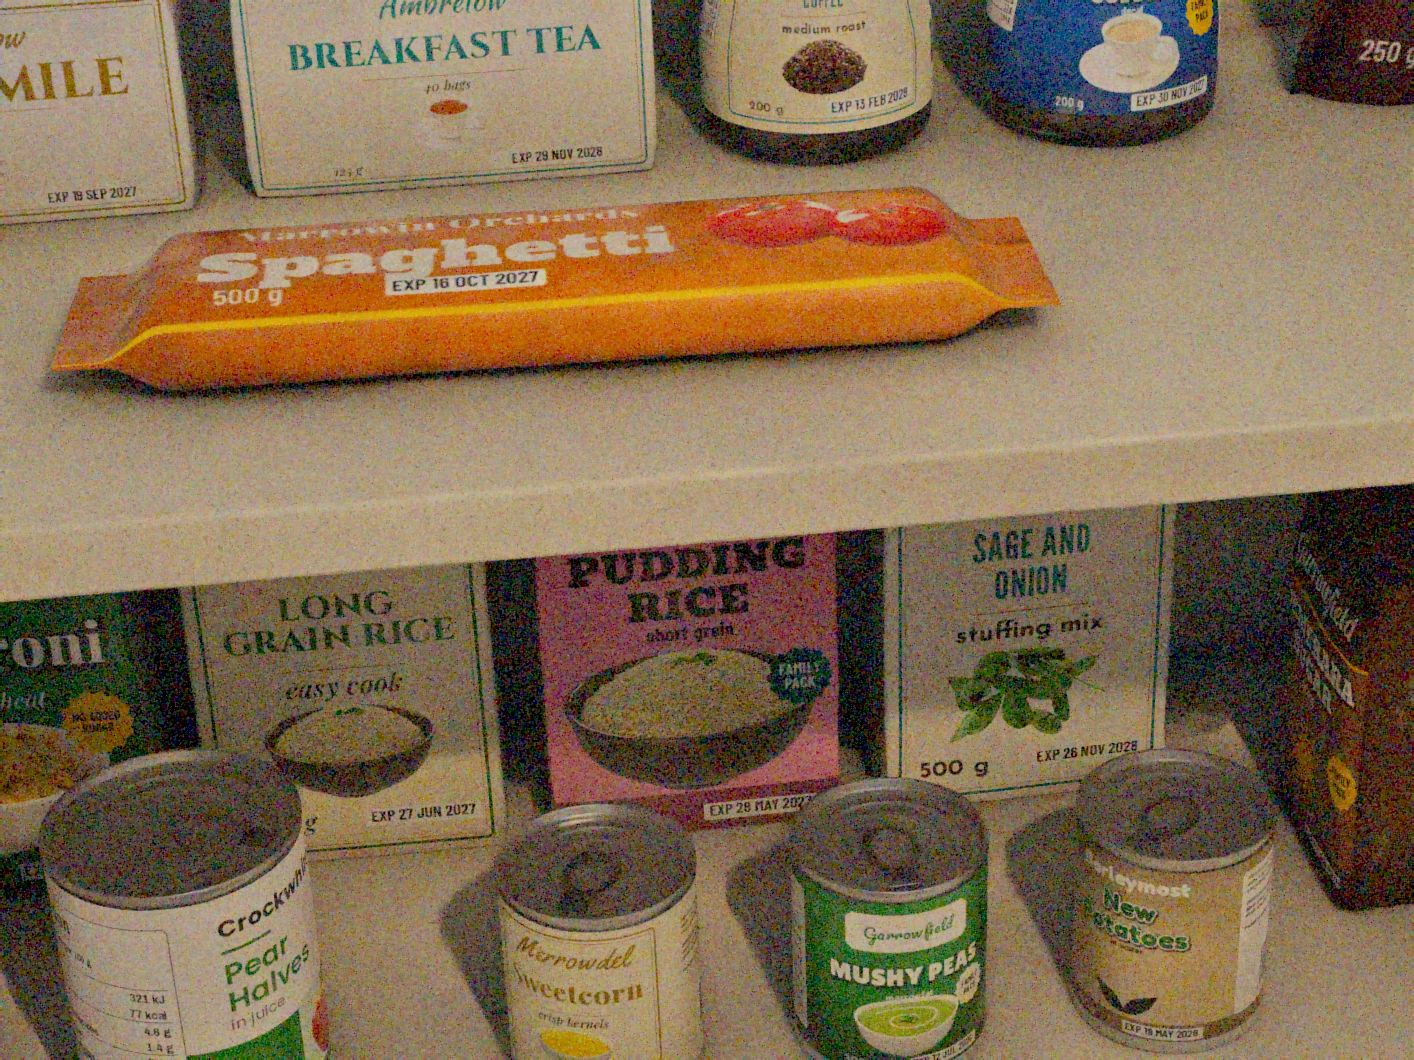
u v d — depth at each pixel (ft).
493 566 3.716
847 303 2.601
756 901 3.431
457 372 2.658
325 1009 3.102
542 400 2.598
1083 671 3.522
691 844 3.080
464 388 2.627
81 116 2.972
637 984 3.019
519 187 3.069
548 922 2.979
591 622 3.394
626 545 2.482
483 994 3.290
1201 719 3.753
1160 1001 3.116
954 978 3.074
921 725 3.526
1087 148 3.110
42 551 2.423
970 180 3.039
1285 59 3.341
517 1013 3.093
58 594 2.445
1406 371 2.585
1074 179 3.030
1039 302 2.634
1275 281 2.774
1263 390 2.561
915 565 3.411
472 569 3.351
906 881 3.019
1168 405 2.541
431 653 3.402
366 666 3.402
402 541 2.456
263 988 2.954
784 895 3.439
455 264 2.634
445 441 2.531
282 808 3.001
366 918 3.429
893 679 3.486
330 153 3.042
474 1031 3.230
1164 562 3.462
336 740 3.450
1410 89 3.179
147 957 2.885
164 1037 2.936
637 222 2.709
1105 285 2.781
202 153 3.130
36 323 2.795
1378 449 2.517
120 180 3.013
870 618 3.533
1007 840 3.524
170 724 3.780
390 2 2.967
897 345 2.675
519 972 3.052
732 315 2.597
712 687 3.459
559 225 2.710
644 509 2.466
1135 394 2.564
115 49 2.942
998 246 2.761
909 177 3.053
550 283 2.601
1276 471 2.517
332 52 2.987
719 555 3.369
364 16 2.971
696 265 2.617
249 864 2.912
